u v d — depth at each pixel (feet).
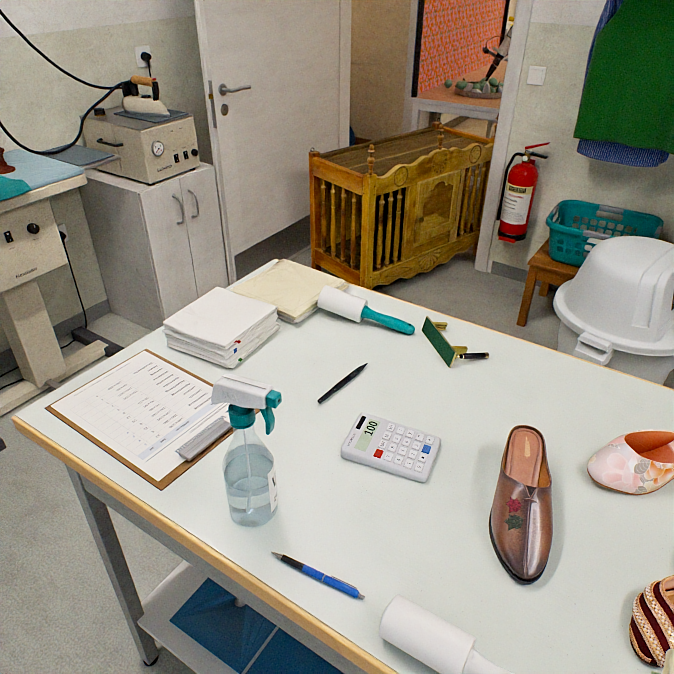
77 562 5.802
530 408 3.355
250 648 4.367
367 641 2.230
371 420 3.177
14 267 6.660
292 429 3.206
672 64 7.101
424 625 2.112
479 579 2.449
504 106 9.293
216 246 9.325
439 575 2.464
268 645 4.386
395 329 3.982
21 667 4.958
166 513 2.731
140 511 2.810
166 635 4.474
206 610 4.616
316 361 3.730
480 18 15.021
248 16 8.379
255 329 3.809
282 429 3.206
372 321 4.128
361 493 2.832
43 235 6.832
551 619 2.304
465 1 13.887
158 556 5.861
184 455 2.988
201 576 4.893
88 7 7.779
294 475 2.928
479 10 14.799
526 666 2.154
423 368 3.670
